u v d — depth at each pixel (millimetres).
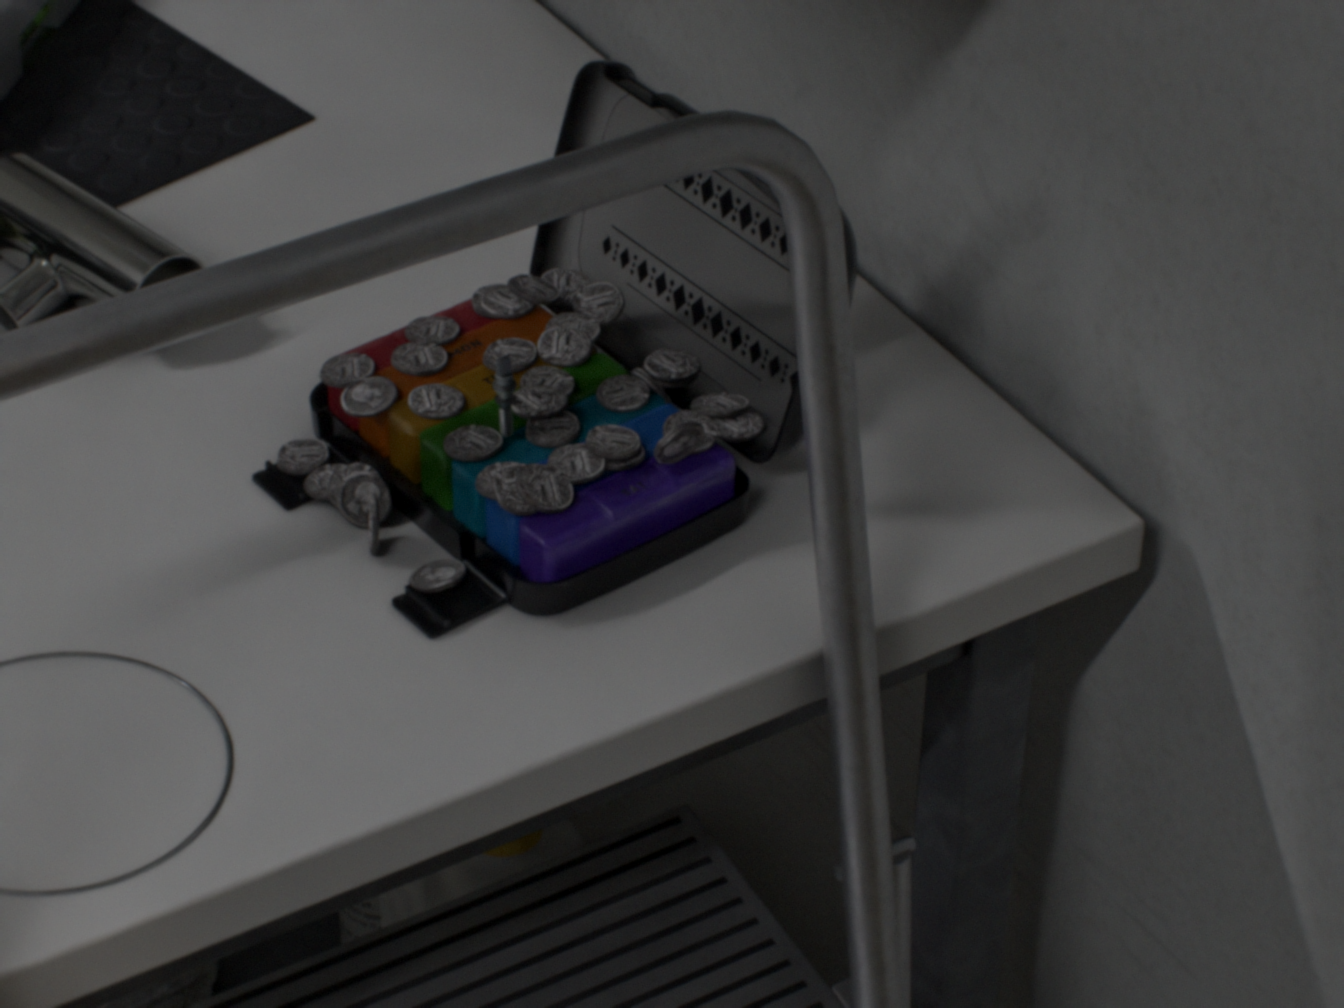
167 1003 2176
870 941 1485
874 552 1488
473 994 1509
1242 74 1369
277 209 1708
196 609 1454
